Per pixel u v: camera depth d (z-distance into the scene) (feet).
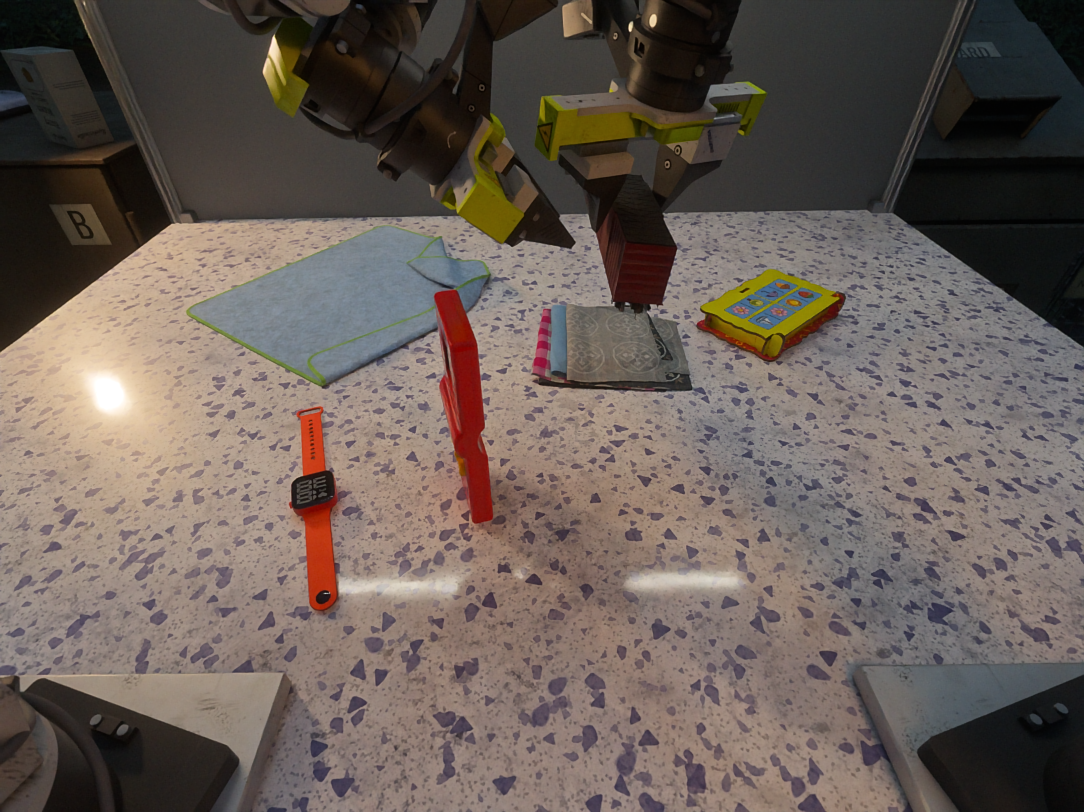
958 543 1.430
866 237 2.965
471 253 2.870
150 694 1.111
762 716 1.112
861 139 3.033
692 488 1.589
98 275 4.128
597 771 1.041
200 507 1.557
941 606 1.294
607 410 1.866
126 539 1.474
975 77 3.617
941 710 1.069
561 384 1.976
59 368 2.101
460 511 1.534
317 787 1.027
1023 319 2.290
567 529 1.481
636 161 3.099
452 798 1.011
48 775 0.777
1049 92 3.538
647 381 1.959
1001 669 1.129
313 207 3.253
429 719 1.116
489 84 1.114
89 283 4.170
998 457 1.670
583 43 2.742
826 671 1.180
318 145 3.036
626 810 0.993
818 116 2.959
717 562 1.395
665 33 1.089
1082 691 1.047
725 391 1.939
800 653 1.211
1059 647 1.214
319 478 1.570
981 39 4.328
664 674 1.180
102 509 1.556
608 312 2.251
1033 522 1.480
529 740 1.084
